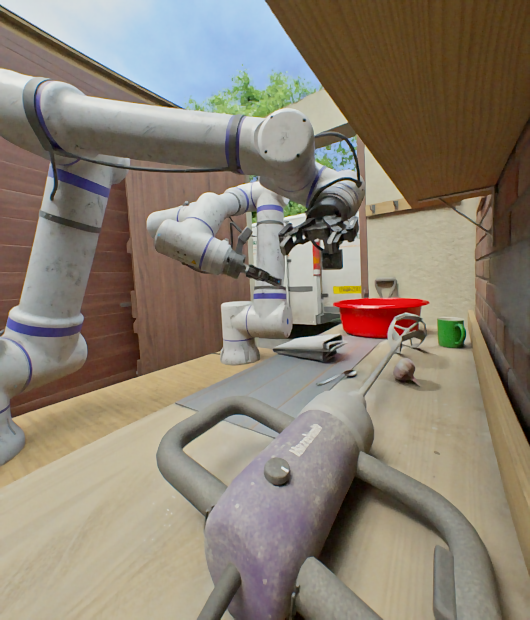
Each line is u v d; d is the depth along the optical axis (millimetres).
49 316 741
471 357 817
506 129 415
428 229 1552
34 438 739
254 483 234
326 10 215
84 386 1453
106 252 1545
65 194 690
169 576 255
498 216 658
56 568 275
